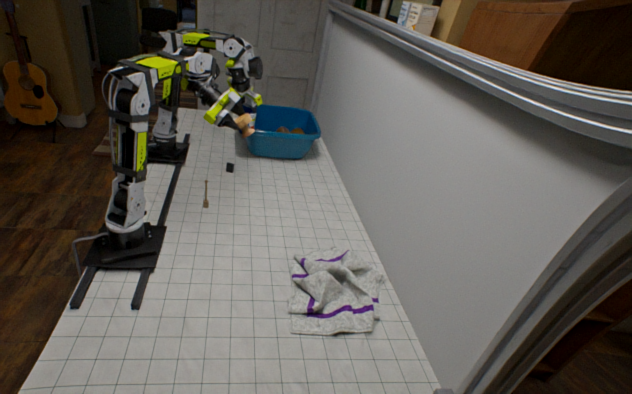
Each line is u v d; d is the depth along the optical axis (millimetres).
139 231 997
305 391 768
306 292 997
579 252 494
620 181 494
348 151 1522
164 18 5177
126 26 5076
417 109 983
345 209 1391
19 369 1512
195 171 1498
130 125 869
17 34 2884
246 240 1160
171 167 1501
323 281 952
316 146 1874
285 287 1009
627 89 1333
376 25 1223
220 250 1105
